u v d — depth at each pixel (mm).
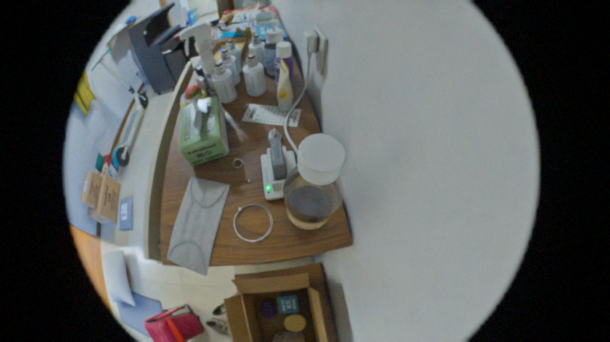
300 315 508
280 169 274
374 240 240
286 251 286
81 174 789
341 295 463
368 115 212
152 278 911
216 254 276
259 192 333
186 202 313
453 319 75
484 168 72
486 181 71
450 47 73
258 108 432
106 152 1261
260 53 475
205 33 314
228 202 321
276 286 470
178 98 525
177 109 520
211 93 463
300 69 568
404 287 162
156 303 809
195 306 876
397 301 174
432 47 89
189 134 313
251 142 384
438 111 105
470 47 57
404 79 133
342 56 243
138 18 1166
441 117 103
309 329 550
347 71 240
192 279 971
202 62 374
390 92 158
